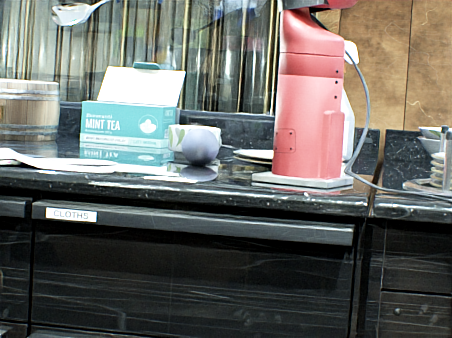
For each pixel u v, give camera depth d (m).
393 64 2.470
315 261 1.690
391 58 2.470
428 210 1.637
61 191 1.711
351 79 2.483
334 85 1.743
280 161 1.755
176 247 1.715
